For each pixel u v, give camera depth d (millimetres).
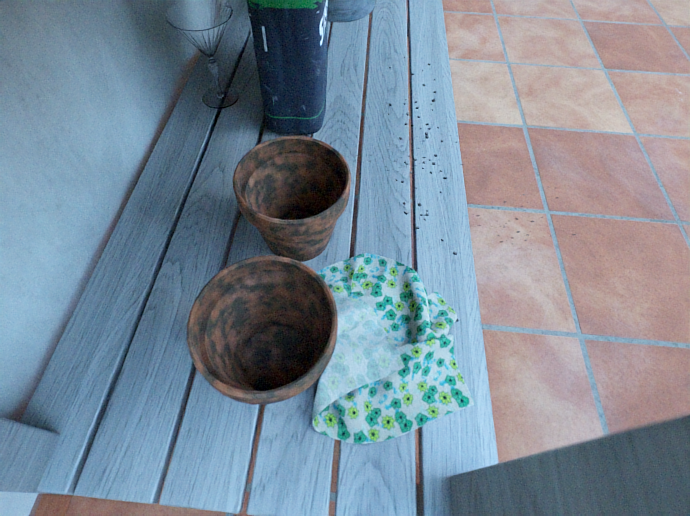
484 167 1041
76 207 588
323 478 454
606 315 813
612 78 1272
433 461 466
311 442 475
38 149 508
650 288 849
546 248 902
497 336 784
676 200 989
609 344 780
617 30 1434
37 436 437
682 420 160
